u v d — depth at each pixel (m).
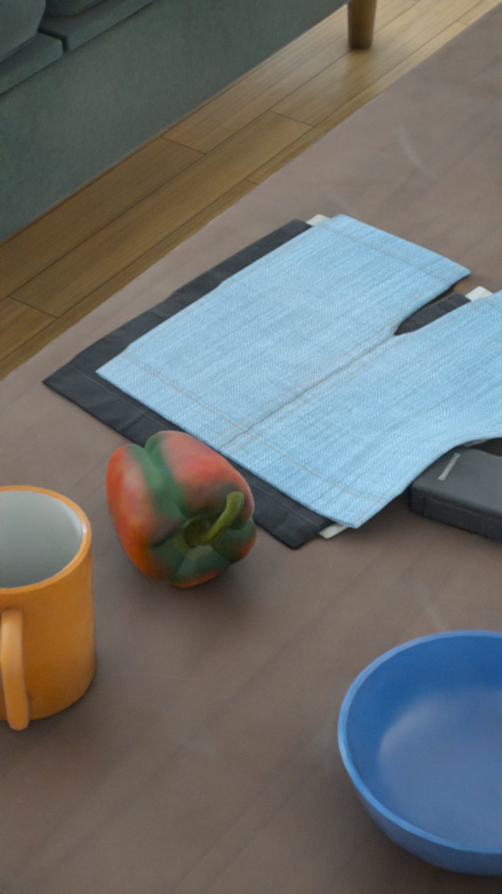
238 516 1.010
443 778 0.926
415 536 1.071
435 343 1.202
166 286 1.264
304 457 1.115
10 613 0.902
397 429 1.131
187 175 2.201
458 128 1.426
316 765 0.940
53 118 1.858
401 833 0.855
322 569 1.050
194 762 0.941
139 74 1.954
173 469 1.007
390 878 0.886
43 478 1.110
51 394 1.173
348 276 1.259
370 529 1.076
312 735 0.955
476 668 0.948
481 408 1.150
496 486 1.071
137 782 0.931
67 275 2.041
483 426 1.128
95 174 1.958
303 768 0.938
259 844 0.902
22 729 0.917
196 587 1.039
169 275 1.274
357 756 0.906
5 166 1.823
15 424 1.150
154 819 0.913
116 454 1.044
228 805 0.920
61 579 0.908
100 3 1.884
